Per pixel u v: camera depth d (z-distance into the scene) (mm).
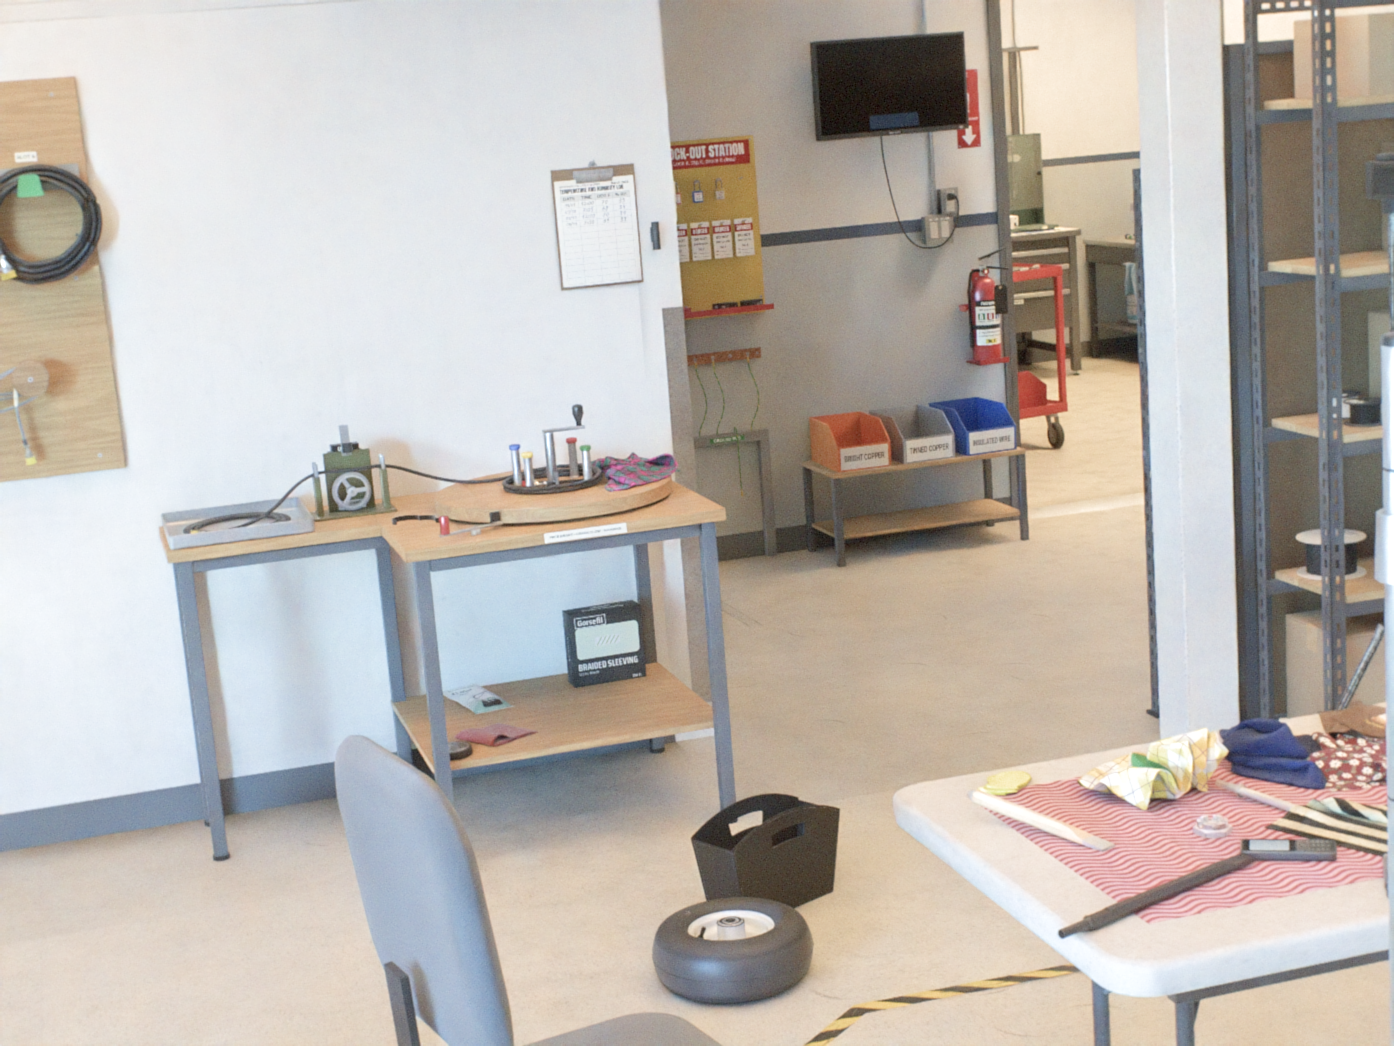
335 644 5693
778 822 4651
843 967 4388
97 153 5309
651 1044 3044
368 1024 4291
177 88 5338
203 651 5594
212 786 5289
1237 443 5283
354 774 2741
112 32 5271
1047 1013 4099
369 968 4575
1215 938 2551
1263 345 5160
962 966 4347
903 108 8151
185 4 5309
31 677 5477
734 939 4332
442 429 5679
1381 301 5331
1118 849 2863
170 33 5311
